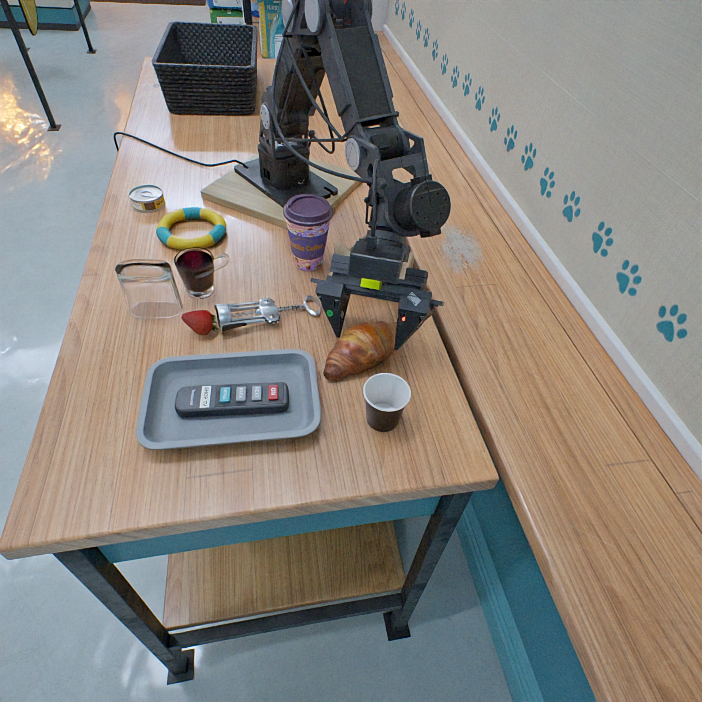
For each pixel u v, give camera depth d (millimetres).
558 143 882
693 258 631
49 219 2280
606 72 758
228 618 995
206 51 1479
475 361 763
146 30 4167
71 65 3546
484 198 1101
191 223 968
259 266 889
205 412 649
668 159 659
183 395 659
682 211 641
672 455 666
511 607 1130
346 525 738
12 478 1418
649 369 718
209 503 580
